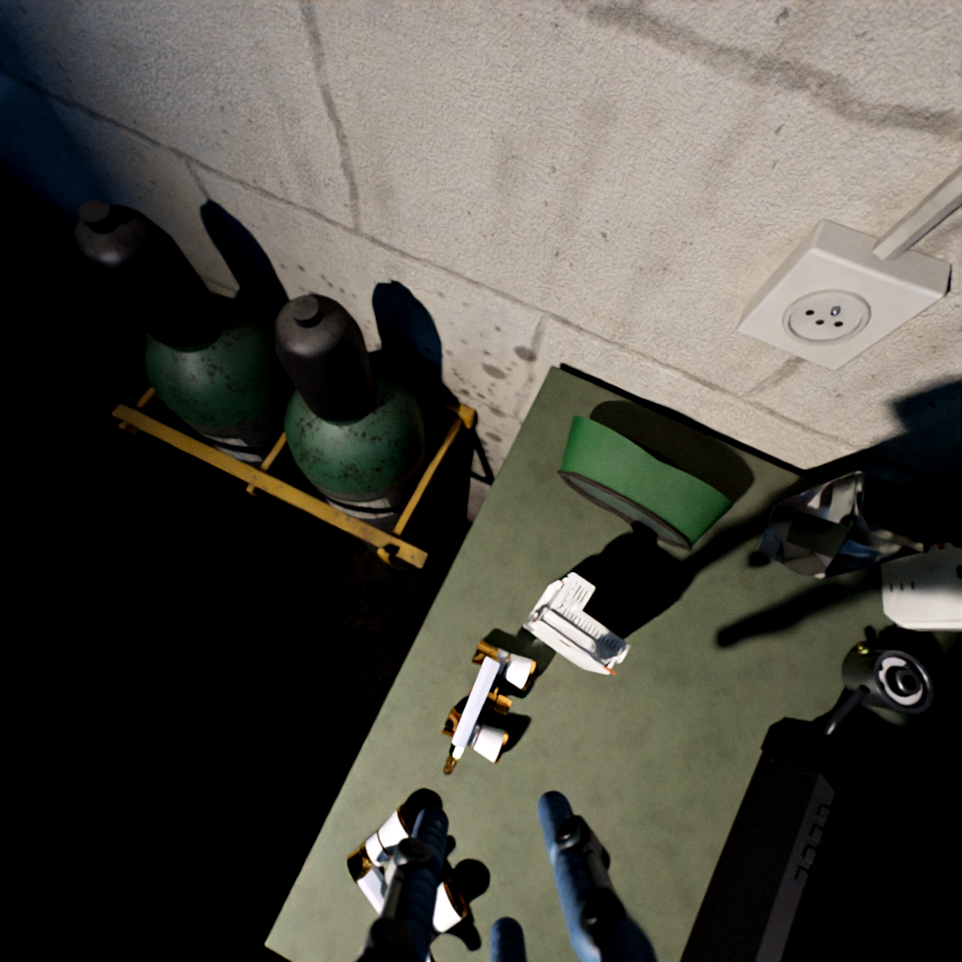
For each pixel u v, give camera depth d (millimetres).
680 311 422
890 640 469
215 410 663
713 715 438
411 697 427
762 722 439
